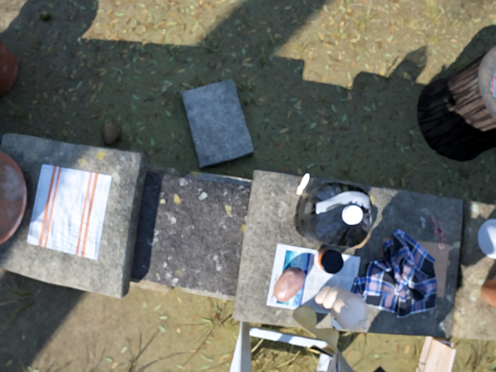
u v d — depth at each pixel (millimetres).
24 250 817
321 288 811
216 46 1631
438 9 1653
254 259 821
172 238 901
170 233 902
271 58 1653
